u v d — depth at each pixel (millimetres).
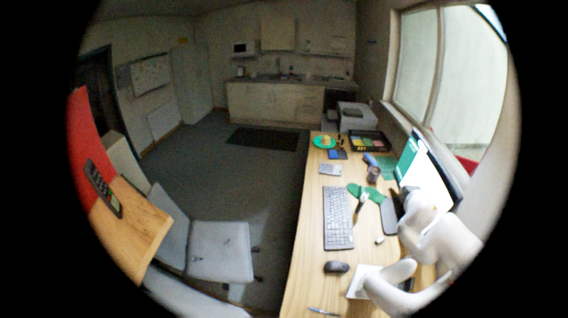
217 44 3022
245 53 2694
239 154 2287
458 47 1366
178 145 2366
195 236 713
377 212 678
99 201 134
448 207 273
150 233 165
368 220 643
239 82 2683
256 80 2641
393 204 689
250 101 2859
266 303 563
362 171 981
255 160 2184
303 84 2582
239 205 1485
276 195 1649
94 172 108
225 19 2748
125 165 729
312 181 923
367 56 1995
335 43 2722
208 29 2876
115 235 96
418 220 220
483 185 218
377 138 1341
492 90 1314
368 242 528
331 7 2413
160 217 212
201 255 596
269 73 3176
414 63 1744
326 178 943
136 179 831
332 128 1582
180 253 514
